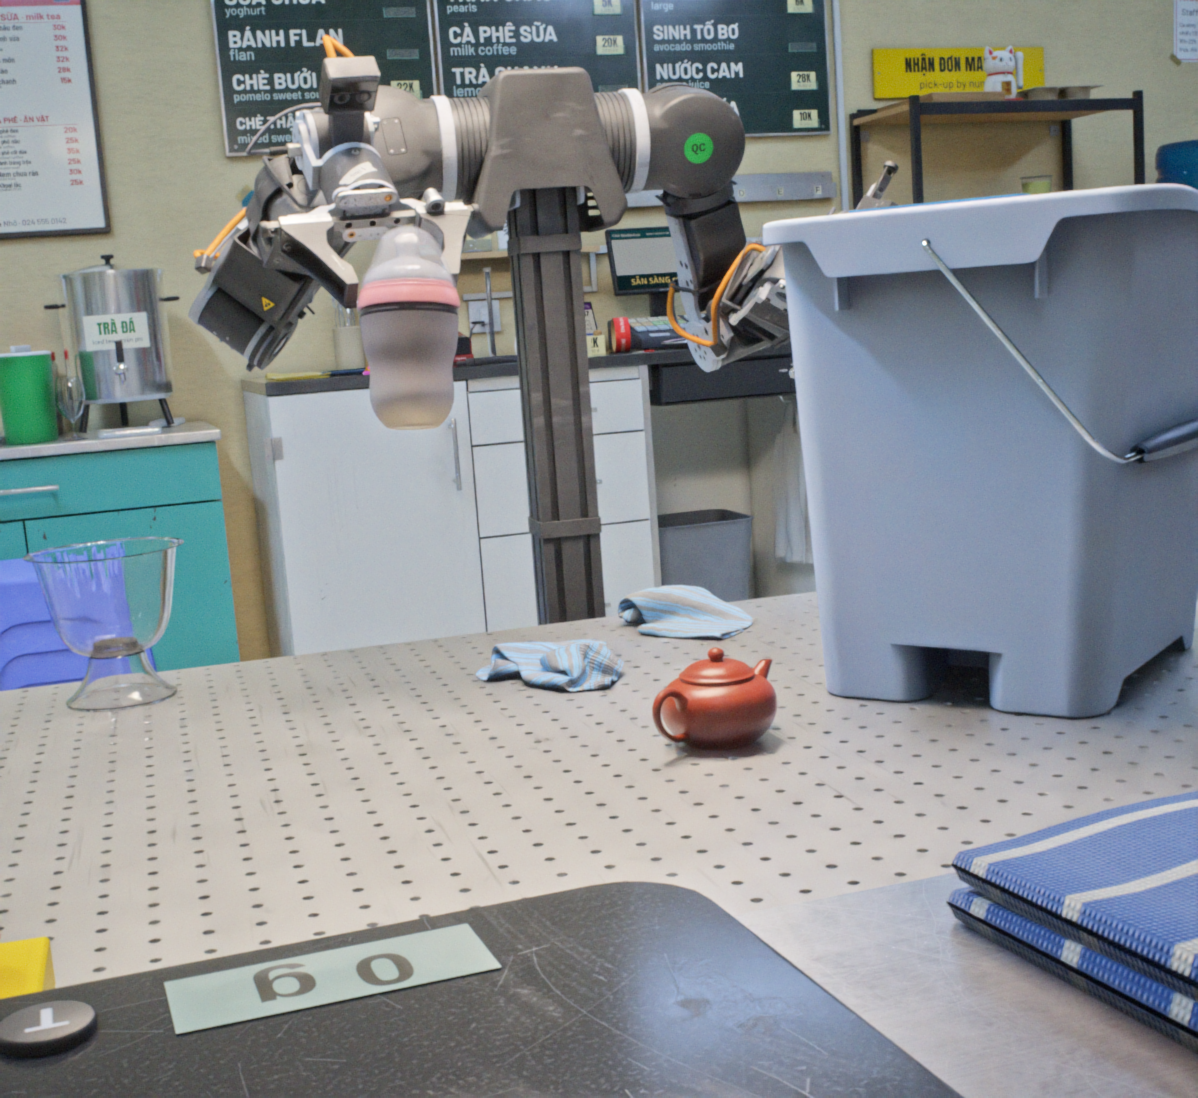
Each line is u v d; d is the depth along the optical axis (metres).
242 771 1.029
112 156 3.835
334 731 1.117
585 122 1.495
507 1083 0.248
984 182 4.569
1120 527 0.991
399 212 1.255
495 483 3.668
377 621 3.627
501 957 0.298
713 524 3.994
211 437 3.548
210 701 1.236
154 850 0.880
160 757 1.078
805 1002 0.270
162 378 3.683
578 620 1.592
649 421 3.779
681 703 0.987
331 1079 0.254
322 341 4.053
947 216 0.961
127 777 1.033
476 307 4.152
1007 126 4.567
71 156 3.793
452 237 1.232
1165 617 1.109
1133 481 1.002
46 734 1.165
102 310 3.585
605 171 1.506
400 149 1.463
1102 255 0.937
